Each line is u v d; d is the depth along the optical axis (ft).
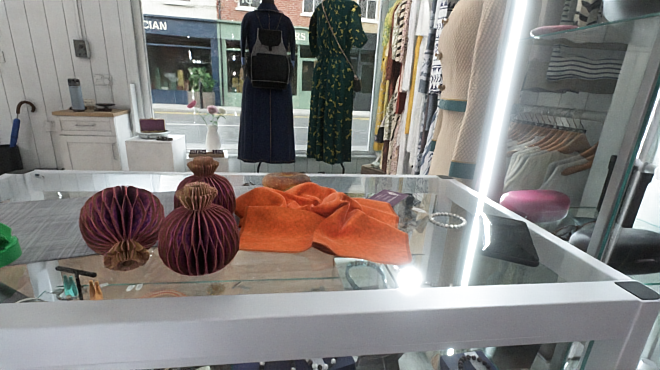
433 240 2.774
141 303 1.009
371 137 11.742
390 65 7.160
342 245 1.419
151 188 2.383
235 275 6.283
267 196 1.637
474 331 1.104
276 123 8.847
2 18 8.673
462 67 2.892
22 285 5.672
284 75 8.138
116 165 9.028
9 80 9.114
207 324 0.961
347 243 1.442
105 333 0.926
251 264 6.688
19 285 5.668
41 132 9.645
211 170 1.482
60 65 9.232
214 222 1.122
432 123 5.606
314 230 1.545
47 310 0.959
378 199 2.046
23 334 0.895
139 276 6.097
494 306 1.085
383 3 10.451
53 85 9.345
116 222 1.138
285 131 8.993
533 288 1.193
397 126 7.040
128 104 9.853
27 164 9.831
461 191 2.403
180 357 0.983
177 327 0.951
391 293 1.121
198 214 1.104
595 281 1.373
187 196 1.077
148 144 8.609
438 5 5.175
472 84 2.730
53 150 9.849
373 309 1.036
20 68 9.078
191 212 1.108
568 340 1.181
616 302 1.149
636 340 1.208
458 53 2.876
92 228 1.126
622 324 1.187
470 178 2.856
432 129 5.623
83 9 8.943
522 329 1.130
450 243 3.192
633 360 1.240
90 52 9.272
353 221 1.512
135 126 9.750
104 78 9.503
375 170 9.330
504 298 1.126
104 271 6.195
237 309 1.004
